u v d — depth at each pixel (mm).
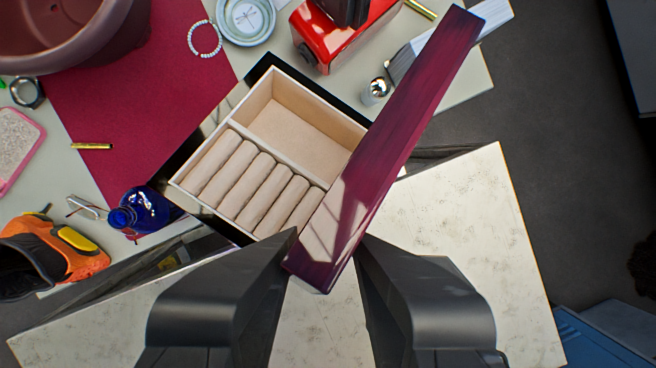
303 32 423
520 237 567
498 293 578
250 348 98
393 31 528
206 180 199
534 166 1353
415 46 409
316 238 89
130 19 417
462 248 562
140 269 875
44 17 475
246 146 207
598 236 1416
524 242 569
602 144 1362
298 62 524
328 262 87
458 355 67
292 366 567
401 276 84
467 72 546
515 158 1342
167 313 67
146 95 511
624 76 1330
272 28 492
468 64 544
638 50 1210
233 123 205
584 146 1357
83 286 1280
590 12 1286
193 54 508
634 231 1426
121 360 543
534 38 1283
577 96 1327
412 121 106
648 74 1214
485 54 1277
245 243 186
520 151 1340
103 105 508
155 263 940
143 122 516
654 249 1445
